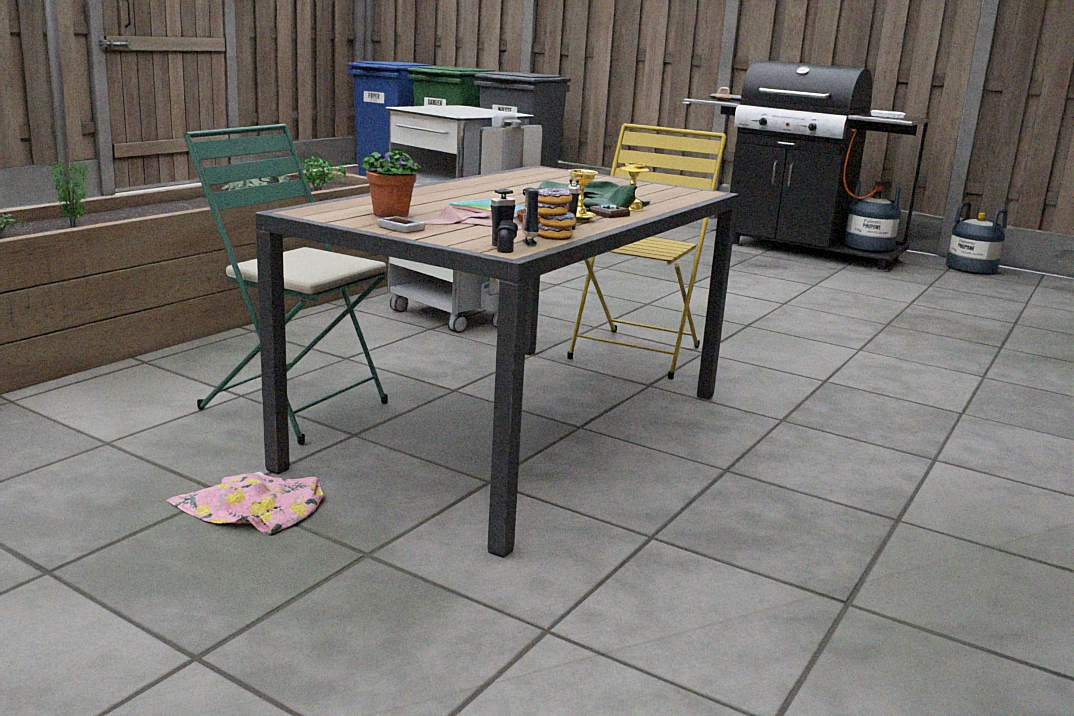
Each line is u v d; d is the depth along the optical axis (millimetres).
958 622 2168
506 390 2190
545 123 6800
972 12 5706
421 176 4013
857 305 4827
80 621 1979
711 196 3142
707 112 6755
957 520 2652
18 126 5830
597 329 4173
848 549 2464
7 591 2064
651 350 3651
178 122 6813
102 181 6392
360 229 2331
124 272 3388
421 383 3423
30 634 1925
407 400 3261
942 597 2266
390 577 2219
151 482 2586
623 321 4033
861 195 6333
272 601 2095
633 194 2762
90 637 1931
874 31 6063
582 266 5273
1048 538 2576
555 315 4336
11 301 3052
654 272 5235
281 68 7497
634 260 5486
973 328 4552
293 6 7498
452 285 4278
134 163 6586
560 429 3103
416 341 3865
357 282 2905
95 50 6127
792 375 3746
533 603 2152
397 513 2509
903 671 1986
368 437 2956
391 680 1868
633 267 5320
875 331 4400
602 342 4001
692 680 1922
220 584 2144
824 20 6177
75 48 6061
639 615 2131
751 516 2608
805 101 5566
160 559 2225
